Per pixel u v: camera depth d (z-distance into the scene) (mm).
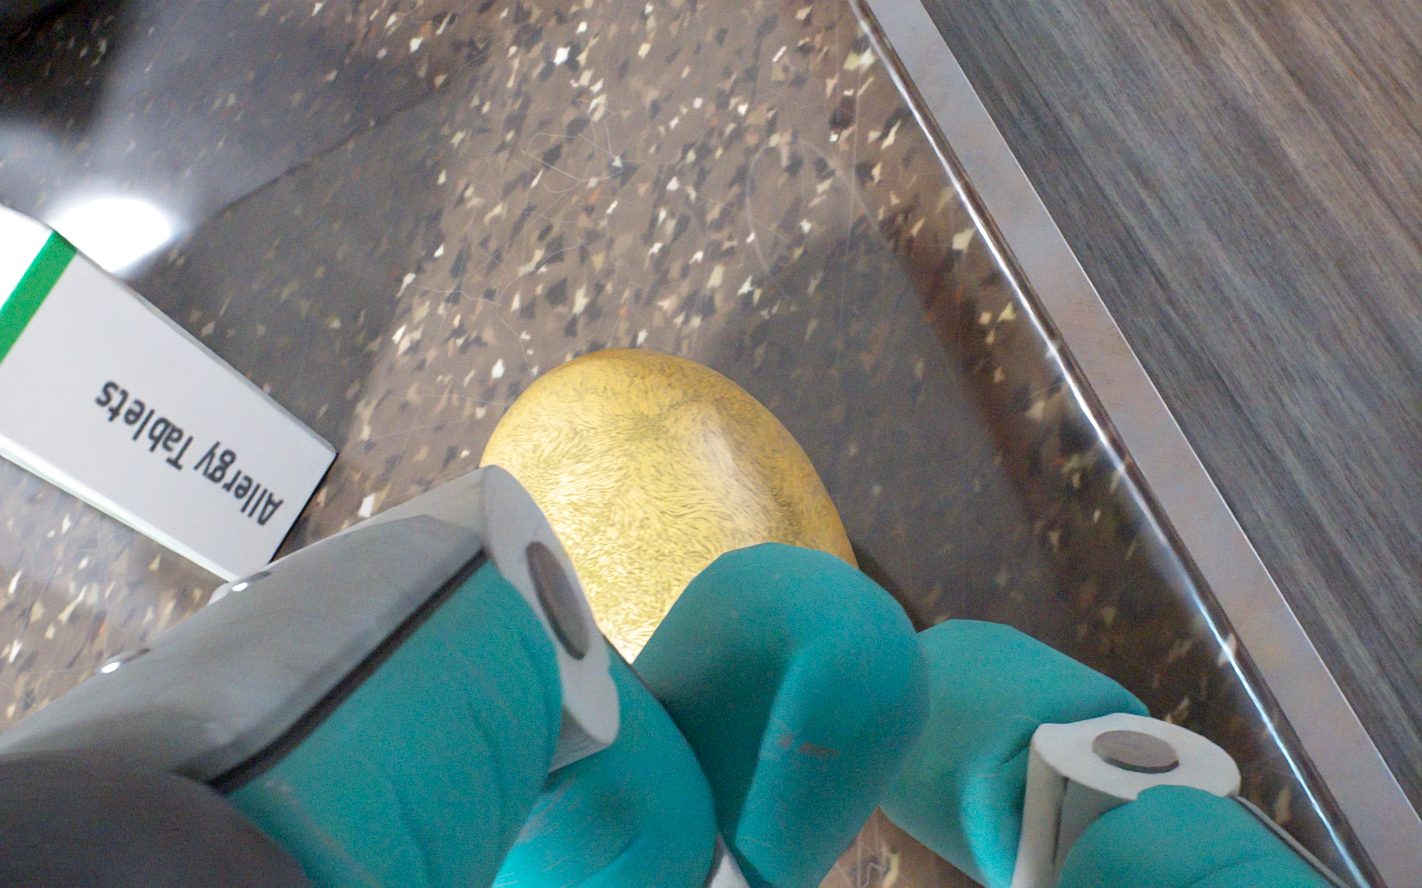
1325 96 1238
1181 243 1229
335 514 237
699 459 171
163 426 212
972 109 1329
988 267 220
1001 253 221
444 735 73
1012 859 144
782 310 226
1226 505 1143
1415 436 1121
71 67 290
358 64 269
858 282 224
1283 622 1100
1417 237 1174
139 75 284
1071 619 197
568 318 237
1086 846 134
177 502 218
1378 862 1028
